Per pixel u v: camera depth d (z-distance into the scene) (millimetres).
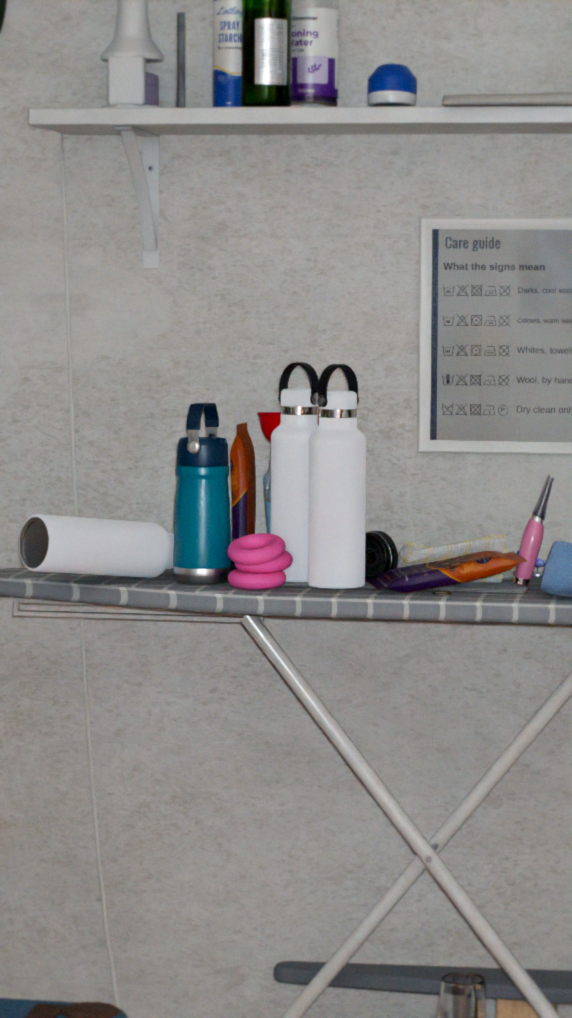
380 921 3364
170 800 3622
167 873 3632
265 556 3166
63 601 3283
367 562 3244
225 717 3599
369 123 3278
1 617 3643
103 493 3603
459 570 3159
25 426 3614
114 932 3652
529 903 3546
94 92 3558
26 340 3604
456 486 3516
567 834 3529
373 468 3534
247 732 3595
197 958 3635
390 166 3496
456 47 3468
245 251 3540
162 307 3566
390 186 3498
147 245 3553
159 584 3233
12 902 3675
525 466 3498
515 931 3553
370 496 3538
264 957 3618
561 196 3460
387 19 3480
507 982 3384
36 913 3670
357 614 3114
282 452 3241
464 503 3516
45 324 3597
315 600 3122
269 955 3616
